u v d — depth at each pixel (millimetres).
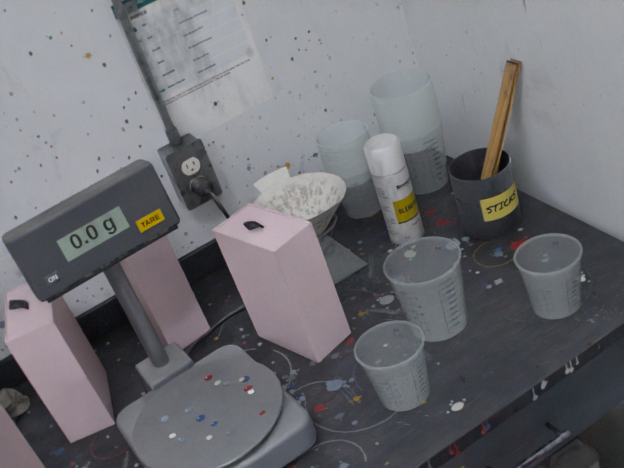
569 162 1539
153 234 1303
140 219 1286
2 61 1397
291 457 1274
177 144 1580
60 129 1492
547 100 1498
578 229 1544
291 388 1421
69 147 1513
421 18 1702
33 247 1225
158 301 1514
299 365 1460
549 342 1345
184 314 1555
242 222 1416
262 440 1260
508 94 1515
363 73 1755
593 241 1507
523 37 1461
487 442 1341
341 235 1729
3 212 1498
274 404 1290
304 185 1644
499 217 1562
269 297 1425
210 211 1705
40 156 1493
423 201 1746
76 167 1534
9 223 1511
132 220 1284
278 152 1729
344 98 1756
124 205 1274
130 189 1273
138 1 1471
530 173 1666
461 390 1317
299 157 1758
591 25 1303
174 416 1328
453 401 1303
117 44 1484
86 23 1442
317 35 1670
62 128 1493
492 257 1547
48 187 1522
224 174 1689
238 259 1418
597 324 1347
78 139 1516
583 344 1322
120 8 1432
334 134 1734
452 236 1628
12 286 1559
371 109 1799
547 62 1442
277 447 1253
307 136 1748
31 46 1411
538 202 1640
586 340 1327
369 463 1253
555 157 1568
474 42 1593
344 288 1592
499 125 1539
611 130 1394
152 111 1565
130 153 1575
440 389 1330
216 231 1412
